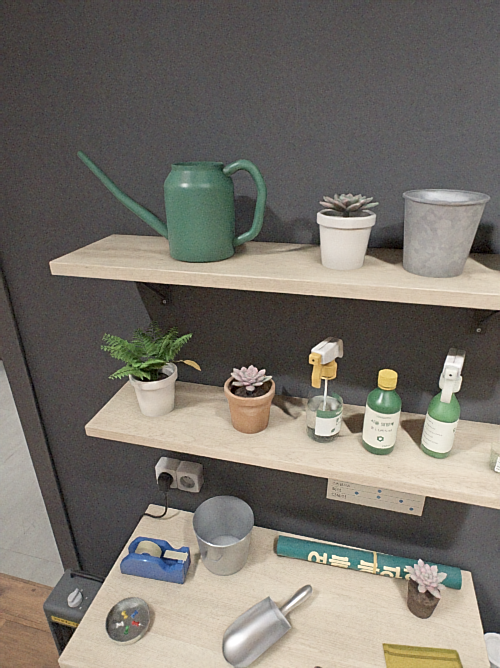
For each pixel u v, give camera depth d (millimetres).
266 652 845
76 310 984
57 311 1000
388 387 717
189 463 1088
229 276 631
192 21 682
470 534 963
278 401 913
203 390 954
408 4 605
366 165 704
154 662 832
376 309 802
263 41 669
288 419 857
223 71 701
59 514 1315
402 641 859
